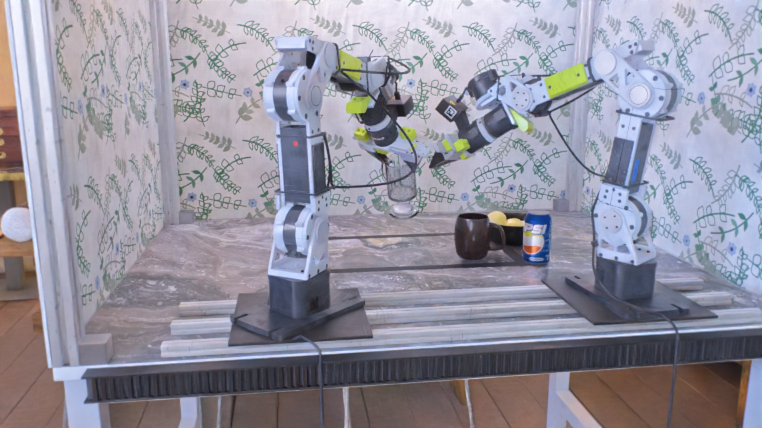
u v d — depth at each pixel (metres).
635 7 1.657
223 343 0.996
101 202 1.229
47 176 0.906
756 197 1.246
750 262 1.267
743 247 1.286
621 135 1.107
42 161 0.901
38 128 0.891
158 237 1.702
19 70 0.864
